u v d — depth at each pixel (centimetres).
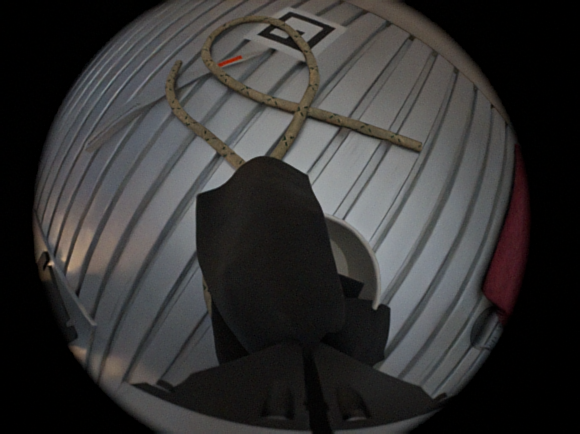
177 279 19.9
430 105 20.2
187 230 20.2
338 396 5.2
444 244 18.9
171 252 20.1
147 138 21.3
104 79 23.0
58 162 22.2
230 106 21.1
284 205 13.0
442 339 18.0
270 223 12.4
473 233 18.8
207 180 21.7
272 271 11.1
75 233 21.1
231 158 18.6
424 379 18.2
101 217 20.8
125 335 19.5
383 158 20.0
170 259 20.0
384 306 14.0
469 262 18.6
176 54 22.3
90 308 20.0
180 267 19.9
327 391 5.3
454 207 19.2
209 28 22.5
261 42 21.7
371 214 19.5
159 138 21.2
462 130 19.8
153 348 19.3
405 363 18.0
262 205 13.3
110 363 19.2
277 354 7.8
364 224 19.5
